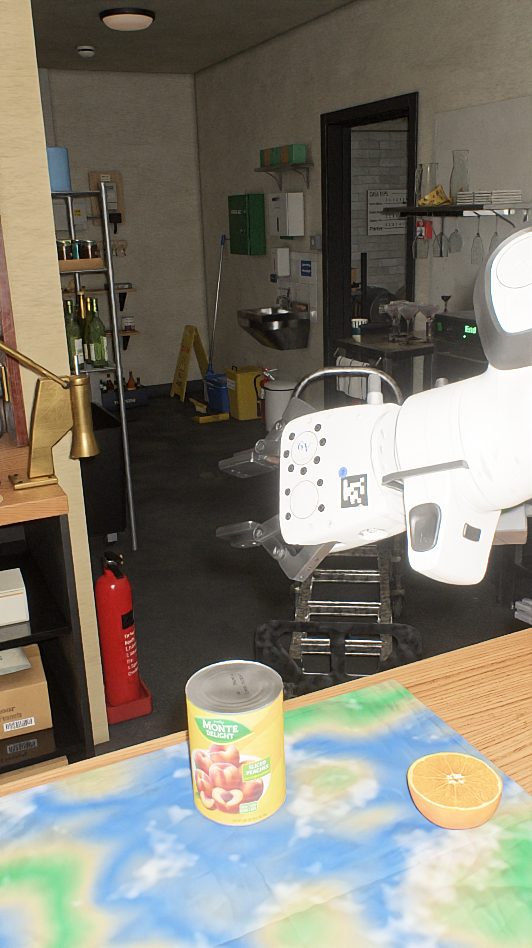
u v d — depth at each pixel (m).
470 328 3.205
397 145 7.681
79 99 6.420
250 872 0.599
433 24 3.983
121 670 2.597
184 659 2.980
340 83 4.800
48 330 2.139
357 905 0.568
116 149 6.633
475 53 3.755
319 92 5.025
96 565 3.809
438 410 0.524
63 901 0.581
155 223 6.919
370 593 3.438
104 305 6.916
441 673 0.848
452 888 0.579
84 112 6.460
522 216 3.644
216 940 0.545
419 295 4.430
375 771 0.702
